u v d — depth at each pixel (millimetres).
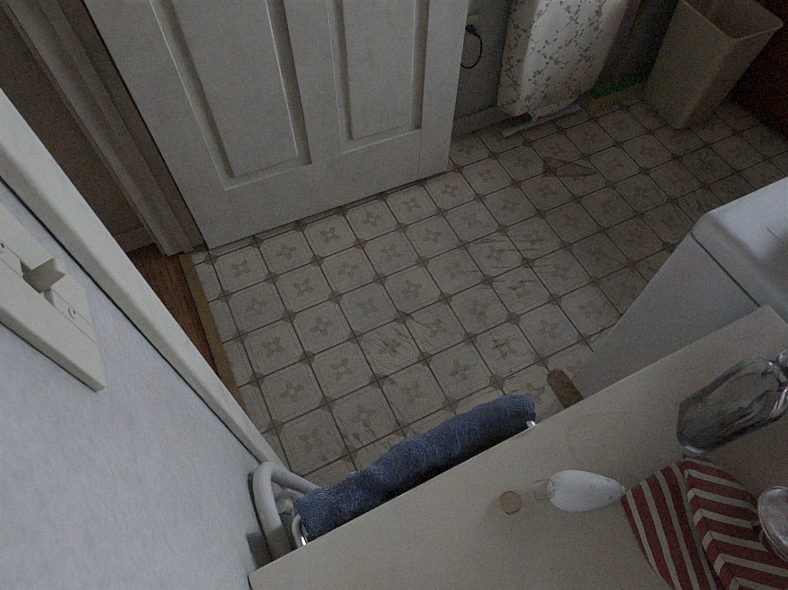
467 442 546
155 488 314
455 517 468
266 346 1548
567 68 1808
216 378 636
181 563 305
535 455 496
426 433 550
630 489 471
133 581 236
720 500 442
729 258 635
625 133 2027
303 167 1591
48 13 1022
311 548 453
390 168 1761
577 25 1681
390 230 1772
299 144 1527
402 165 1774
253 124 1396
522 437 505
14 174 275
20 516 175
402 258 1715
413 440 542
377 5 1273
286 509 762
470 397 1479
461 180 1891
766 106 2048
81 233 328
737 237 631
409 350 1549
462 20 1406
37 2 1009
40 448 205
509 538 460
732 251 629
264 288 1649
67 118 1292
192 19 1119
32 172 284
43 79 1198
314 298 1633
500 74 1785
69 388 254
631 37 1881
